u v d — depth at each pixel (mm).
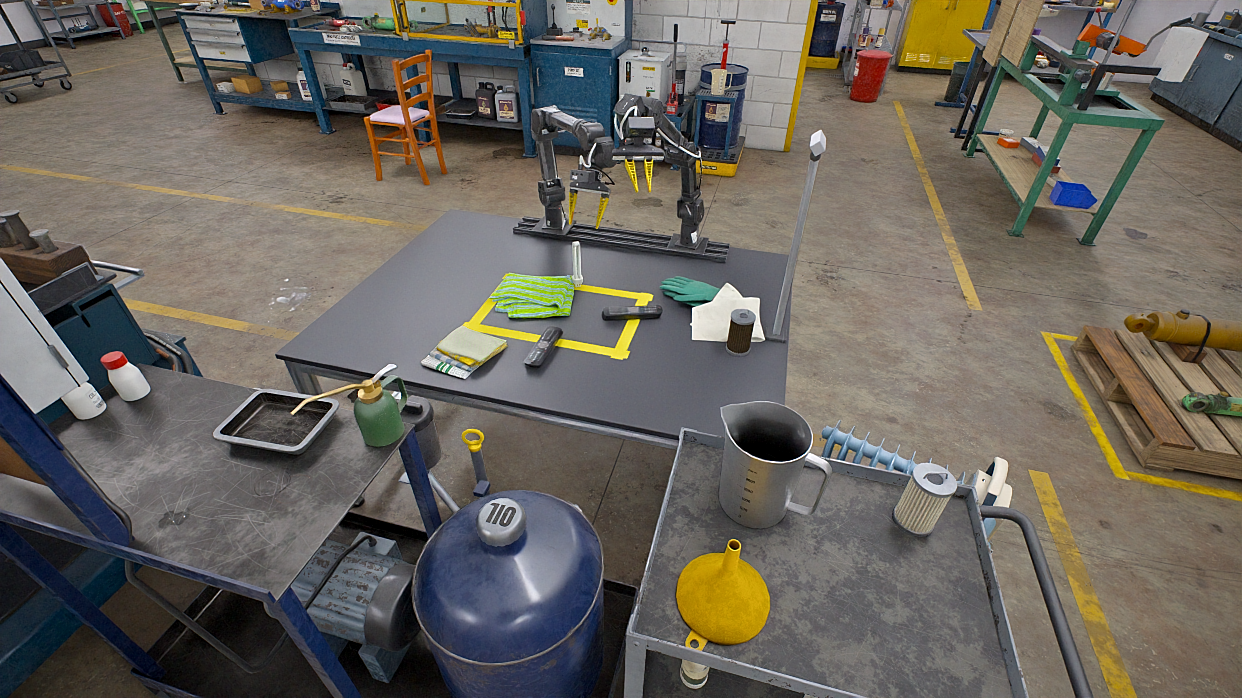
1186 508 2114
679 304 1861
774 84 4809
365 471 1103
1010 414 2493
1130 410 2496
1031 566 1917
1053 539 2001
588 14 4552
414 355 1632
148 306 3035
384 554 1494
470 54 4484
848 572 974
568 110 4665
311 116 5694
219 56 5306
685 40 4788
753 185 4479
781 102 4877
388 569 1420
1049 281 3392
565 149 4913
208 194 4176
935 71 7553
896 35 6323
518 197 4226
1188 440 2189
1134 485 2195
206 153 4837
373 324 1747
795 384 2626
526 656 1083
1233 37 5790
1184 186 4607
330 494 1059
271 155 4824
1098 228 3707
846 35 7930
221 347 2772
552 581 1126
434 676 1528
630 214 4027
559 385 1541
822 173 4703
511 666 1086
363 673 1531
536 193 4289
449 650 1090
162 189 4233
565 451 2284
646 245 2137
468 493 2115
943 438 2373
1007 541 1991
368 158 4806
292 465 1112
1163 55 3200
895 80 7274
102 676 1602
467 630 1078
